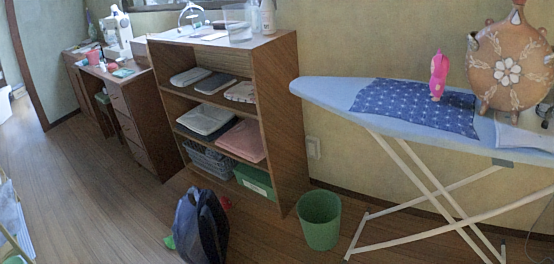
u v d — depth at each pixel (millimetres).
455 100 790
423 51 950
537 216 1007
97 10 1964
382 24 972
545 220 996
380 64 1041
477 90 685
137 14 1630
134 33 1746
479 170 1045
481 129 647
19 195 1017
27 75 1539
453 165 1088
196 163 1538
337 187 1434
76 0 1947
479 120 687
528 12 742
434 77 766
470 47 654
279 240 1165
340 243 1159
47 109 1798
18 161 1316
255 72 926
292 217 1297
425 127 665
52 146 1607
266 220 1270
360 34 1023
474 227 940
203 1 1338
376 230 1224
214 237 885
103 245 958
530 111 718
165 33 1220
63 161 1467
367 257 1088
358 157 1282
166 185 1430
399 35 963
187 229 820
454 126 661
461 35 870
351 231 1222
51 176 1291
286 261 1063
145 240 1055
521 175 970
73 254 842
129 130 1318
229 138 1249
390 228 1232
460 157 1059
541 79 558
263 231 1206
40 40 1636
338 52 1094
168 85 1278
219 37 1044
